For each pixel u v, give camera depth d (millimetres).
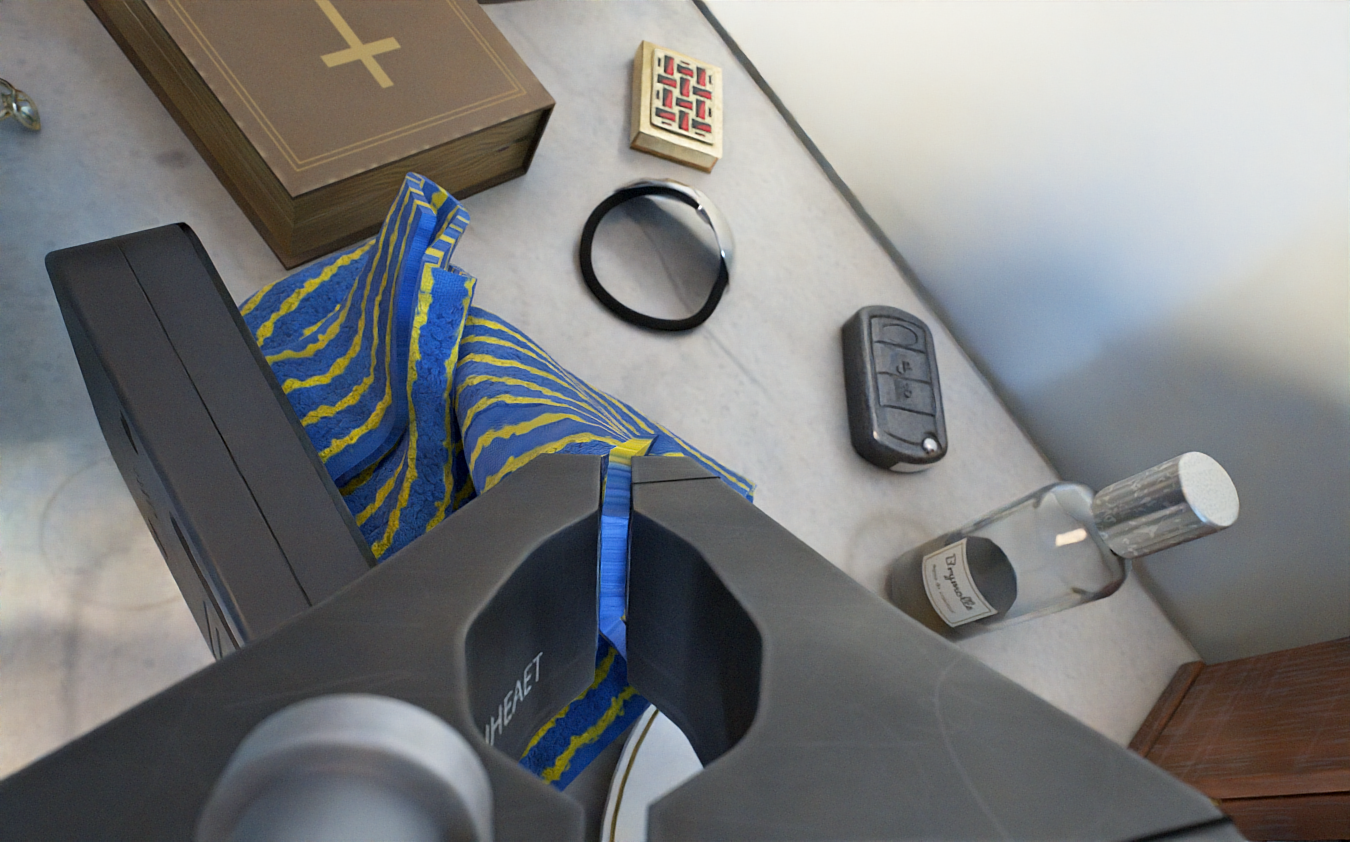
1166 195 355
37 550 246
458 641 82
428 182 252
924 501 385
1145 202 361
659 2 442
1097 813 65
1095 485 438
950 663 83
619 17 426
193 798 61
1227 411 376
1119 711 383
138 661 245
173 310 181
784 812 63
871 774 68
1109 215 374
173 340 179
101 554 252
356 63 302
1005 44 372
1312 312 337
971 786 67
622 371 347
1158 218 361
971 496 397
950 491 393
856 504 369
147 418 171
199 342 181
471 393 207
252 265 303
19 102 292
